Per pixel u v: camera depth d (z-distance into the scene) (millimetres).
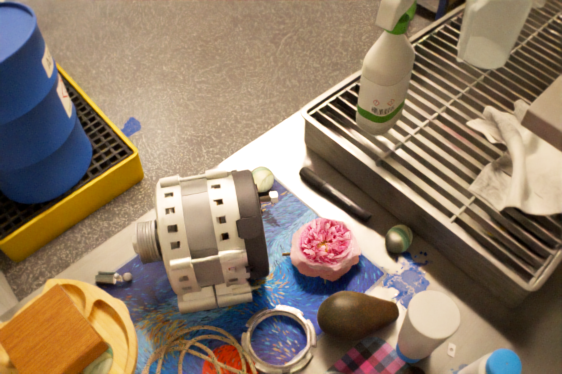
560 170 713
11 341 547
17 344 546
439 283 687
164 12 2656
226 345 639
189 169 1981
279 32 2511
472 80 844
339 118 803
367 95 706
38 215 1692
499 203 682
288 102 2197
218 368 612
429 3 2460
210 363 625
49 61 1481
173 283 594
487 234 729
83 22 2636
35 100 1437
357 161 747
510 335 636
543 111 426
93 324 617
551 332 635
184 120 2146
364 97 714
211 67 2355
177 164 1998
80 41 2528
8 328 556
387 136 772
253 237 572
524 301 664
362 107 731
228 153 2027
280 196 781
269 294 682
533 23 953
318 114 798
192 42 2479
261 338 644
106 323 618
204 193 606
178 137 2086
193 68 2354
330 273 673
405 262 708
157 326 656
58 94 1547
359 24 2545
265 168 793
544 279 602
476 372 536
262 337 645
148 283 695
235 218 591
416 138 758
